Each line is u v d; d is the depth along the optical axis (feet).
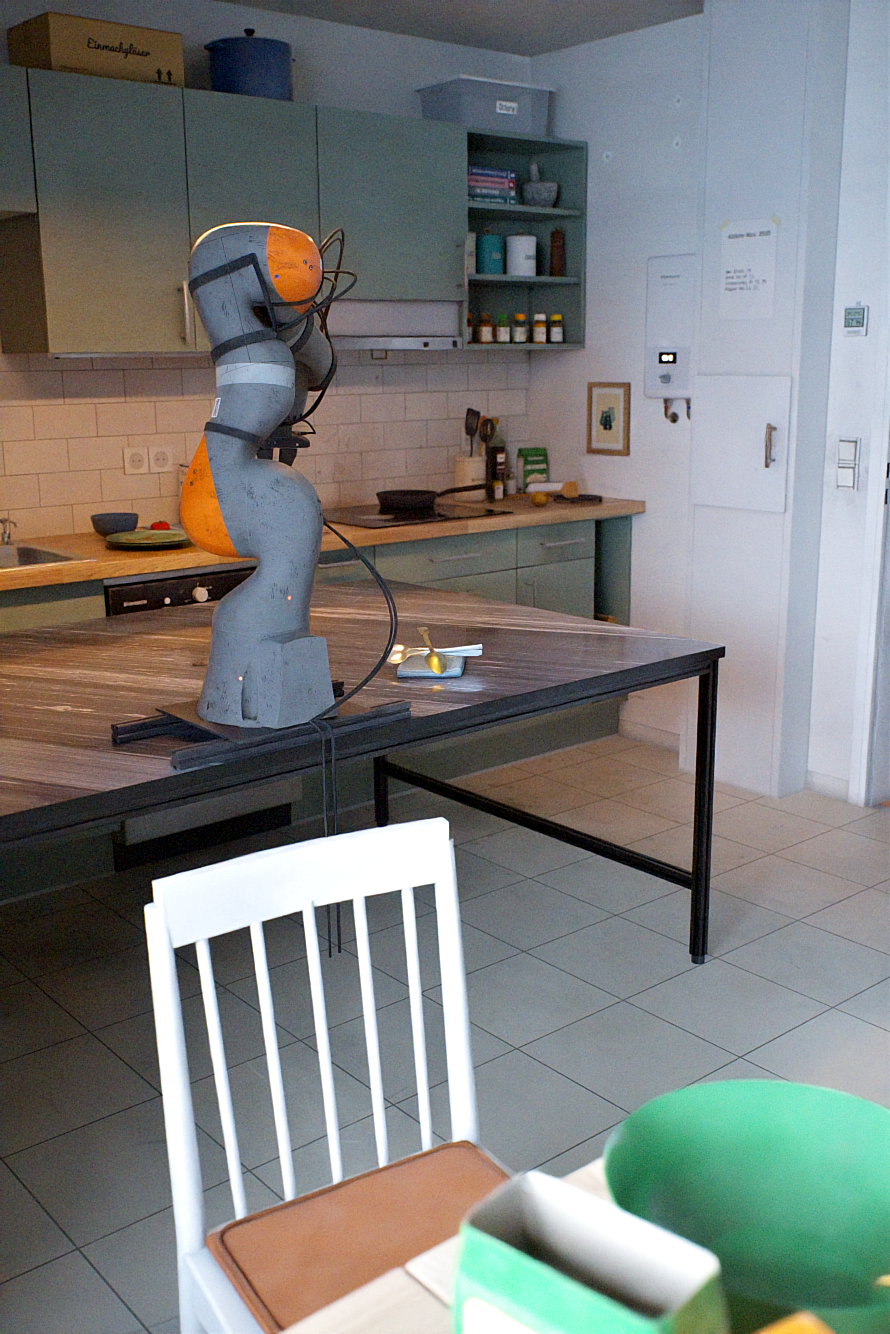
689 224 14.545
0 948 10.813
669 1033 9.353
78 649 9.950
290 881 5.037
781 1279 3.262
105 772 6.998
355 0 13.324
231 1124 4.943
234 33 13.483
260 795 12.937
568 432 16.471
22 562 12.408
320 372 8.538
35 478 12.924
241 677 7.403
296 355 8.236
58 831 6.601
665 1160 3.536
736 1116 3.633
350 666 9.315
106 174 11.740
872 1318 2.782
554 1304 2.275
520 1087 8.686
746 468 13.768
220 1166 7.875
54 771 7.025
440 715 8.098
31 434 12.823
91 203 11.699
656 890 11.835
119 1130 8.252
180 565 11.843
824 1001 9.788
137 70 11.899
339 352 14.933
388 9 13.686
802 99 12.644
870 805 13.942
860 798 13.928
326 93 14.284
